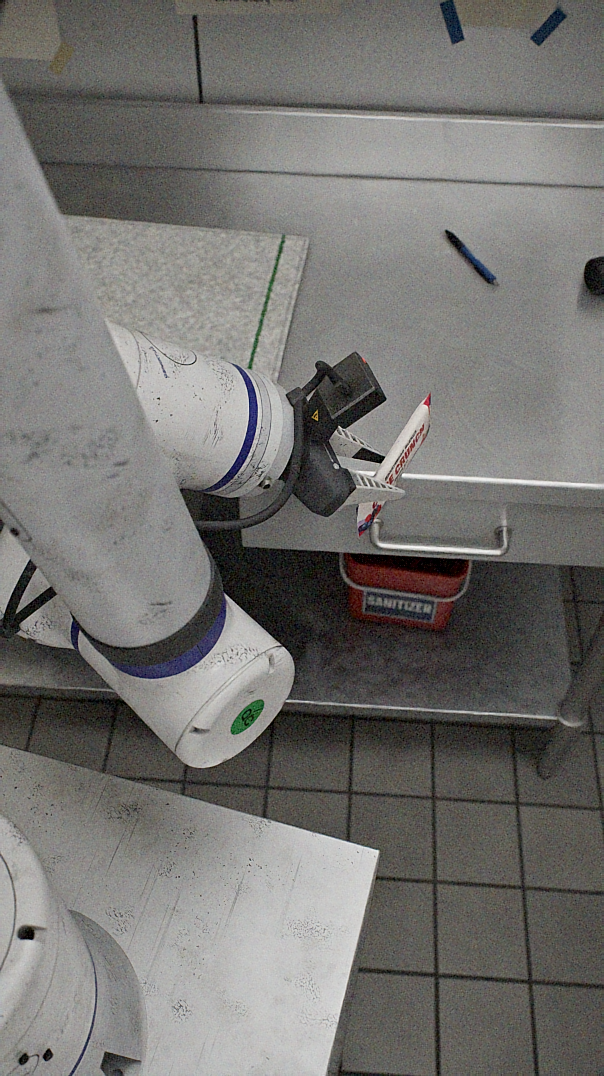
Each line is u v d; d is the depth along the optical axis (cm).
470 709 168.9
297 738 190.3
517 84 143.0
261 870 82.6
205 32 140.0
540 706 169.3
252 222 145.7
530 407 122.1
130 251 140.2
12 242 33.2
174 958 78.2
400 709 169.0
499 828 179.5
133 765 186.5
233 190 150.8
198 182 152.1
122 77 146.0
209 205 148.3
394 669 173.6
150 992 76.6
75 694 172.2
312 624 179.3
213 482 71.9
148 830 84.6
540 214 147.7
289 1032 74.9
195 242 141.7
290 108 146.7
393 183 152.4
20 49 143.2
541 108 145.5
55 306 36.4
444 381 124.9
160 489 48.6
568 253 141.7
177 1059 73.7
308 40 140.0
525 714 168.4
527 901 171.5
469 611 181.4
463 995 161.9
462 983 163.1
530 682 172.2
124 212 147.0
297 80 144.6
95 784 87.2
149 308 132.5
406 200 149.6
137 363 64.1
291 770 186.2
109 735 190.3
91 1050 65.5
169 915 80.2
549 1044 157.5
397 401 122.6
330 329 130.9
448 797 183.1
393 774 185.9
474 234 144.4
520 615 180.9
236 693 61.6
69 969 57.7
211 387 68.4
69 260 36.9
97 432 41.8
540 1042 157.7
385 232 144.5
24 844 55.1
